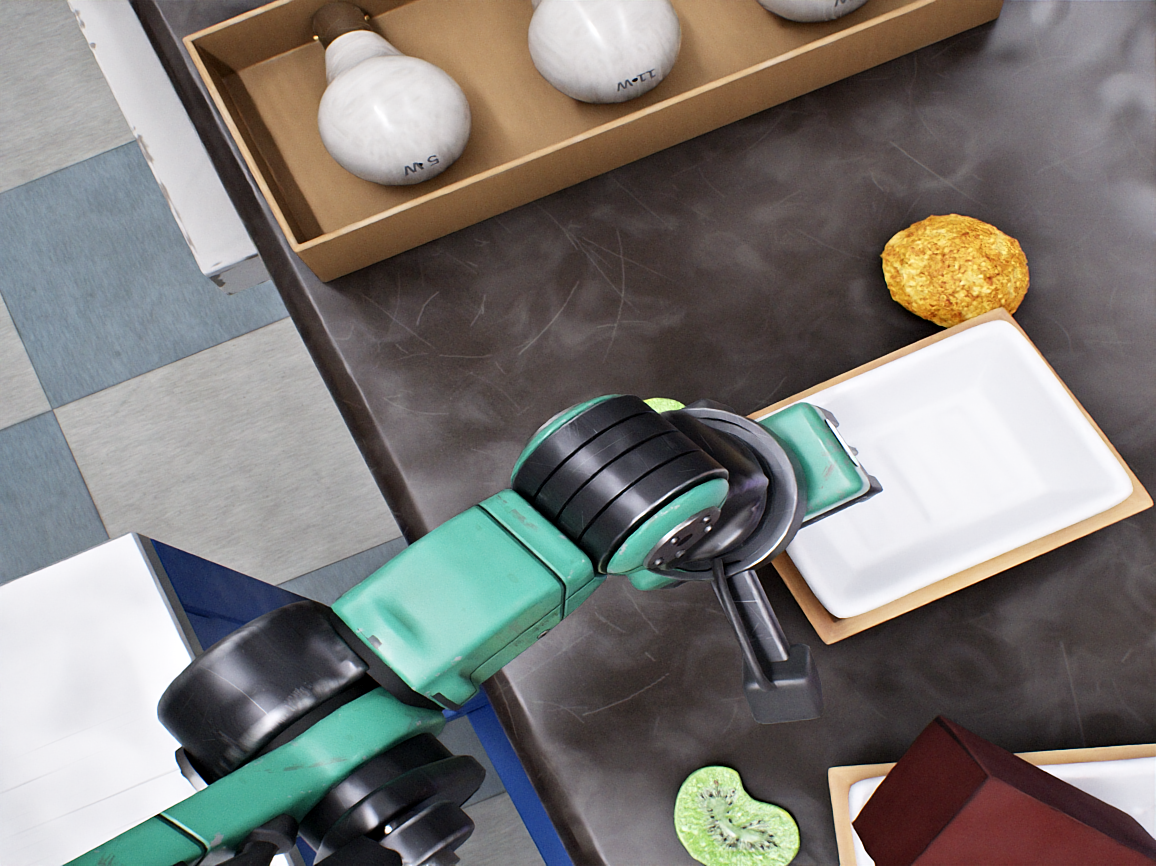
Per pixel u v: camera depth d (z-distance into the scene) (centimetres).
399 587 34.9
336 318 61.4
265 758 33.0
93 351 157.4
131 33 71.5
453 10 64.6
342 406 60.8
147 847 30.4
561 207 61.6
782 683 41.6
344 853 29.9
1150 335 57.0
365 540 147.6
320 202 62.6
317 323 61.5
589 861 54.0
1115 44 60.8
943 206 59.6
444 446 59.2
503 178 58.7
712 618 55.9
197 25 66.4
